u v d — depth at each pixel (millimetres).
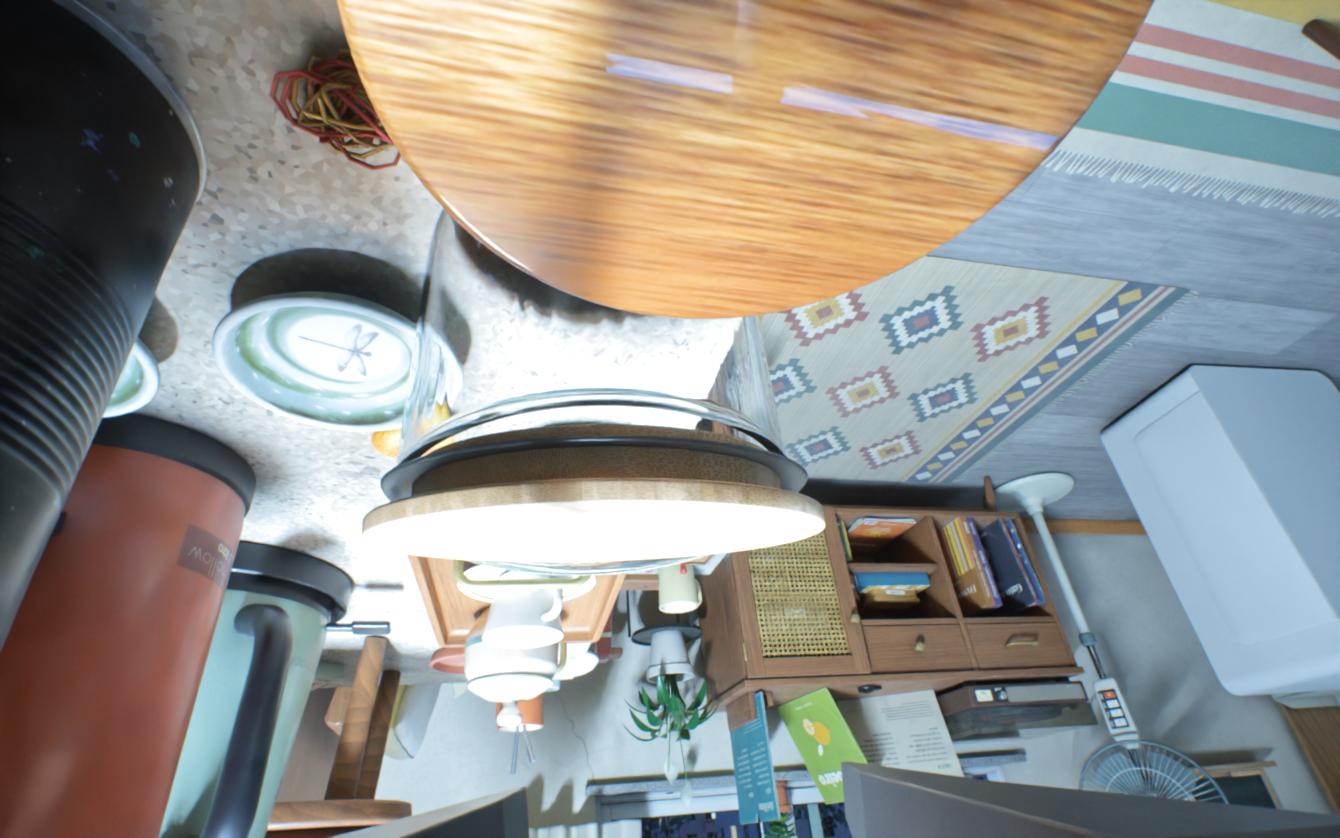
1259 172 1407
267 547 490
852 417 2120
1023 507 2721
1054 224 1491
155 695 310
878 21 81
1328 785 2588
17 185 156
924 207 107
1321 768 2621
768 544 218
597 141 92
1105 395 2141
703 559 1401
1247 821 57
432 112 86
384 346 304
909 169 100
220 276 272
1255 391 1990
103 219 175
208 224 250
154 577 322
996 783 86
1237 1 1097
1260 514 1775
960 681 2102
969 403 2105
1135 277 1666
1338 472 1867
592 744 2113
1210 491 1908
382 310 266
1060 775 2407
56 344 158
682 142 93
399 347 305
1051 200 1431
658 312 123
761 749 1878
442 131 89
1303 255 1647
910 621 2132
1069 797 73
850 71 86
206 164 228
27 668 277
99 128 178
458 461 155
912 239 112
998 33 84
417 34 78
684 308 122
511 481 147
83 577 302
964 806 78
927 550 2349
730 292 120
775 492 150
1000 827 71
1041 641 2200
